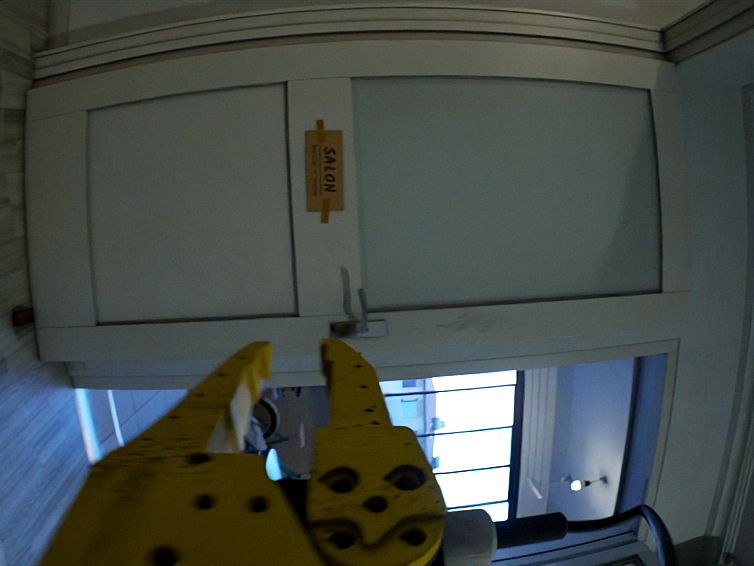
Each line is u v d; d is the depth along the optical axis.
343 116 1.168
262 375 0.136
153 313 1.208
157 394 2.065
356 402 0.106
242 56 1.136
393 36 1.193
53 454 1.196
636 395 1.740
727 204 1.389
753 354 1.443
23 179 1.136
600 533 1.709
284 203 1.197
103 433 1.527
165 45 1.148
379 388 0.113
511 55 1.170
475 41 1.162
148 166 1.167
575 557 1.555
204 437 0.091
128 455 0.081
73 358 1.194
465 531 0.071
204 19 1.150
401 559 0.055
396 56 1.157
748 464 1.448
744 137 1.359
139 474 0.069
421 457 0.071
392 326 1.228
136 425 1.808
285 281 1.217
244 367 0.121
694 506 1.561
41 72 1.130
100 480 0.070
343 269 1.208
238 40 1.165
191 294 1.208
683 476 1.532
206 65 1.134
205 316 1.216
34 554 1.012
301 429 3.227
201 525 0.056
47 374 1.228
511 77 1.184
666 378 1.467
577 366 3.196
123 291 1.197
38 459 1.116
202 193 1.183
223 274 1.207
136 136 1.156
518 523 0.075
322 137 1.167
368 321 1.221
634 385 1.735
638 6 1.279
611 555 1.468
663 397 1.477
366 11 1.178
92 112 1.140
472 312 1.235
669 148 1.217
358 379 0.116
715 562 1.558
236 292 1.214
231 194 1.187
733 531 1.492
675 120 1.209
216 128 1.167
